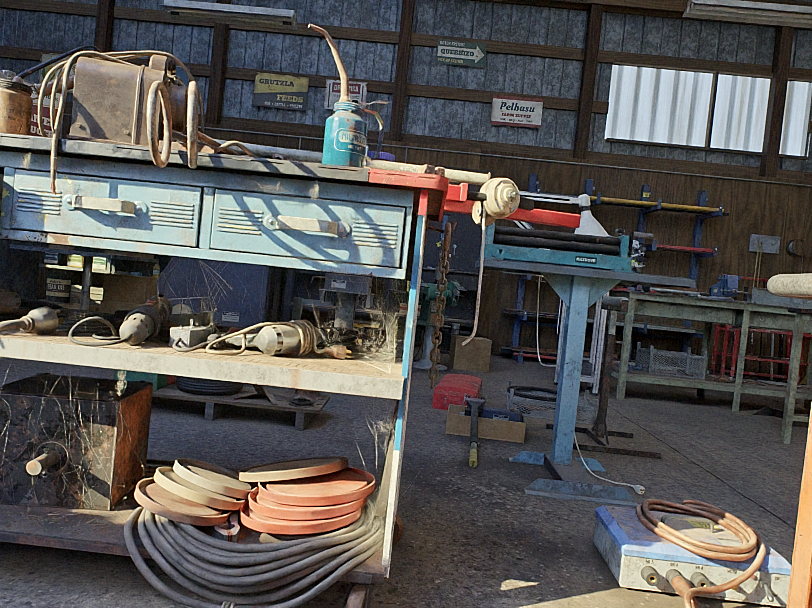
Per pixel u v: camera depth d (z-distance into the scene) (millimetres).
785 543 2157
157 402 3303
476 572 1694
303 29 7684
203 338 1485
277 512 1398
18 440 1460
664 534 1702
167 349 1381
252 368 1293
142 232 1321
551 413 4117
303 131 7718
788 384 3920
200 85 7782
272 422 3124
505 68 7677
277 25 6072
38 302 1857
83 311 1766
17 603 1328
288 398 3218
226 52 7701
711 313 5110
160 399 3380
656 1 7367
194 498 1391
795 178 7545
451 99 7675
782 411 4808
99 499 1481
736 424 4442
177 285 4145
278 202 1310
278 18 5885
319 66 7747
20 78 1371
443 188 1259
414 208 1765
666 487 2689
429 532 1935
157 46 7786
